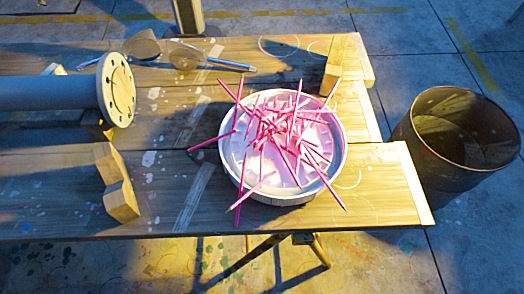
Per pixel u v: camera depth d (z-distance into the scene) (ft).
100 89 2.169
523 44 6.957
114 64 2.361
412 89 6.236
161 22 7.498
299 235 2.302
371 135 2.642
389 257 4.443
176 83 2.995
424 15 7.572
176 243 4.581
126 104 2.530
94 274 4.354
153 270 4.376
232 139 2.487
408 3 7.850
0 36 7.257
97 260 4.457
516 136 3.330
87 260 4.458
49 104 2.375
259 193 2.138
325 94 2.859
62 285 4.278
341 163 2.281
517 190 5.011
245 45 3.293
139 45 2.974
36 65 3.148
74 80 2.344
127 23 7.487
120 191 2.048
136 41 2.930
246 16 7.598
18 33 7.313
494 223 4.716
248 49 3.257
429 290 4.213
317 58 3.173
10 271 4.384
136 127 2.708
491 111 3.608
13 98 2.334
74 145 2.604
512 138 3.370
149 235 2.205
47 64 3.155
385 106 5.998
